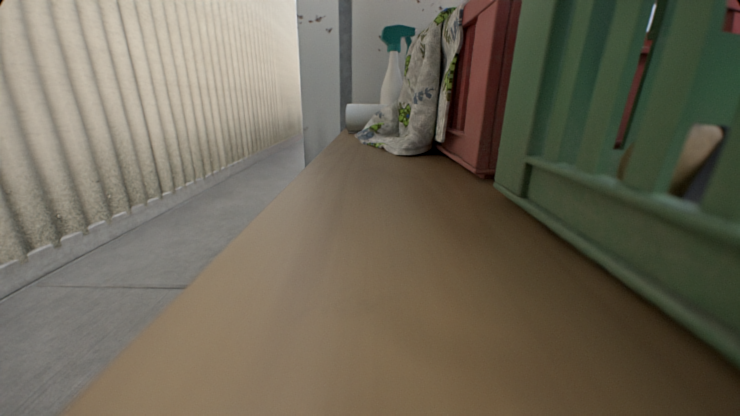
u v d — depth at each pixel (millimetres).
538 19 177
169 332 97
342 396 77
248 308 109
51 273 711
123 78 924
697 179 128
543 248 158
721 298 86
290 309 109
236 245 157
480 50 271
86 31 807
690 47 97
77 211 773
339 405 75
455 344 94
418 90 404
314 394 77
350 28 798
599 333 100
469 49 324
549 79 174
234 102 1670
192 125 1275
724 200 87
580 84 154
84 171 799
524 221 194
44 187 707
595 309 111
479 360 88
